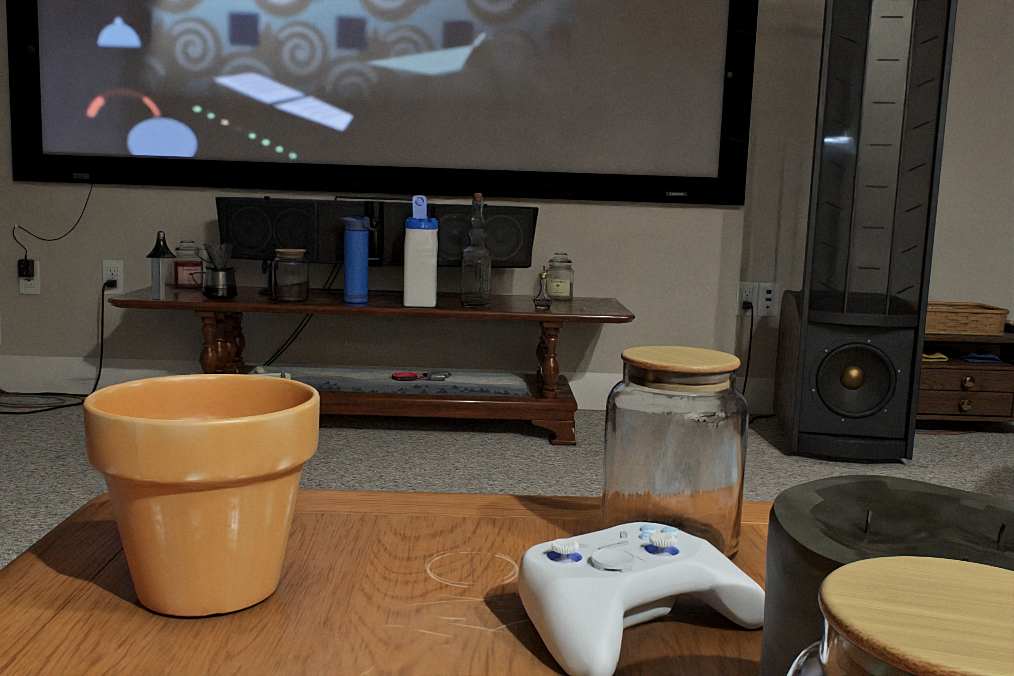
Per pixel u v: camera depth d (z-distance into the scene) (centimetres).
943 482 259.7
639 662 55.8
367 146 318.2
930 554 42.5
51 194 319.9
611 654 52.8
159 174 315.4
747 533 77.8
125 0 310.1
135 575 59.8
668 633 59.6
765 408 333.3
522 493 238.0
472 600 63.4
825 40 260.1
